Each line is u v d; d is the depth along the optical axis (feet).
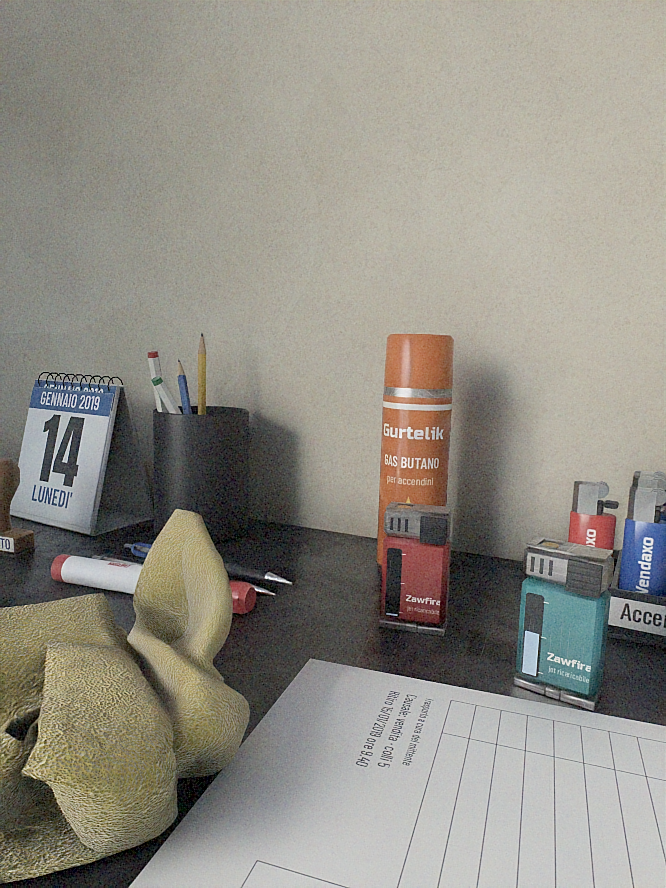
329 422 1.722
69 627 0.855
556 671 0.919
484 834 0.659
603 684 0.971
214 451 1.561
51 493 1.717
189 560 0.956
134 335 1.963
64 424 1.730
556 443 1.486
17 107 2.052
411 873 0.606
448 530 1.096
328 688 0.933
